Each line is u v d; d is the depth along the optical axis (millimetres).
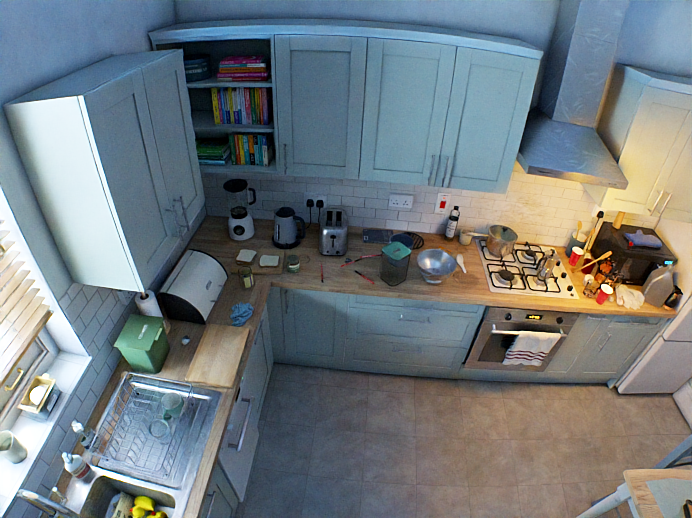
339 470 2194
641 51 1596
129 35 1490
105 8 1283
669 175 1689
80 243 1233
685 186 1713
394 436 2369
